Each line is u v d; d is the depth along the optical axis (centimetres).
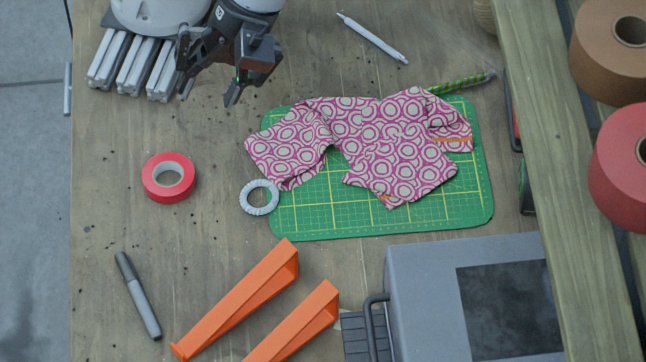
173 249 175.0
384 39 194.6
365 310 152.8
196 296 171.2
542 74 128.2
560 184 121.1
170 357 166.4
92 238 175.9
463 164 182.2
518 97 126.6
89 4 198.5
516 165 182.4
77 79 190.6
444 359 146.0
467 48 193.8
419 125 184.4
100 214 178.0
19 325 260.0
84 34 195.2
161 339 167.8
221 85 189.9
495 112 187.4
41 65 296.1
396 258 153.1
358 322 159.6
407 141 182.3
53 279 265.9
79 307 170.2
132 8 187.7
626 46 123.7
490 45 194.1
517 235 154.7
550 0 133.4
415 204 178.6
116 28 191.4
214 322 166.3
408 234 176.4
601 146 117.3
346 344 158.0
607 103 125.9
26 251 269.4
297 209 178.2
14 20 303.4
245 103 188.2
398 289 150.8
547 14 132.4
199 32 163.2
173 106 187.9
